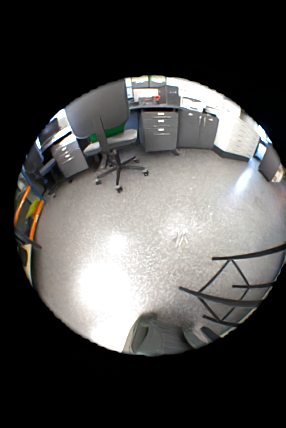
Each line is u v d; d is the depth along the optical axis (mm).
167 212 790
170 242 665
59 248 637
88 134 442
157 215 780
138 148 1499
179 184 955
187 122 1002
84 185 1055
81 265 579
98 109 302
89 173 1196
